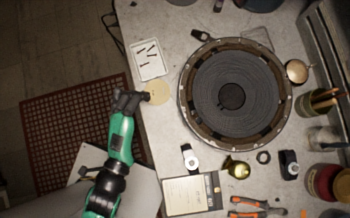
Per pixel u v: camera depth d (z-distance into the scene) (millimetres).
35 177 1657
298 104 801
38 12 1827
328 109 742
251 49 713
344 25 665
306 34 826
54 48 1787
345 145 620
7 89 1742
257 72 731
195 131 679
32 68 1765
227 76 754
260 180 799
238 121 724
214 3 880
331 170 706
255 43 715
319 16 720
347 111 701
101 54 1783
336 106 750
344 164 781
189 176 797
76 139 1697
